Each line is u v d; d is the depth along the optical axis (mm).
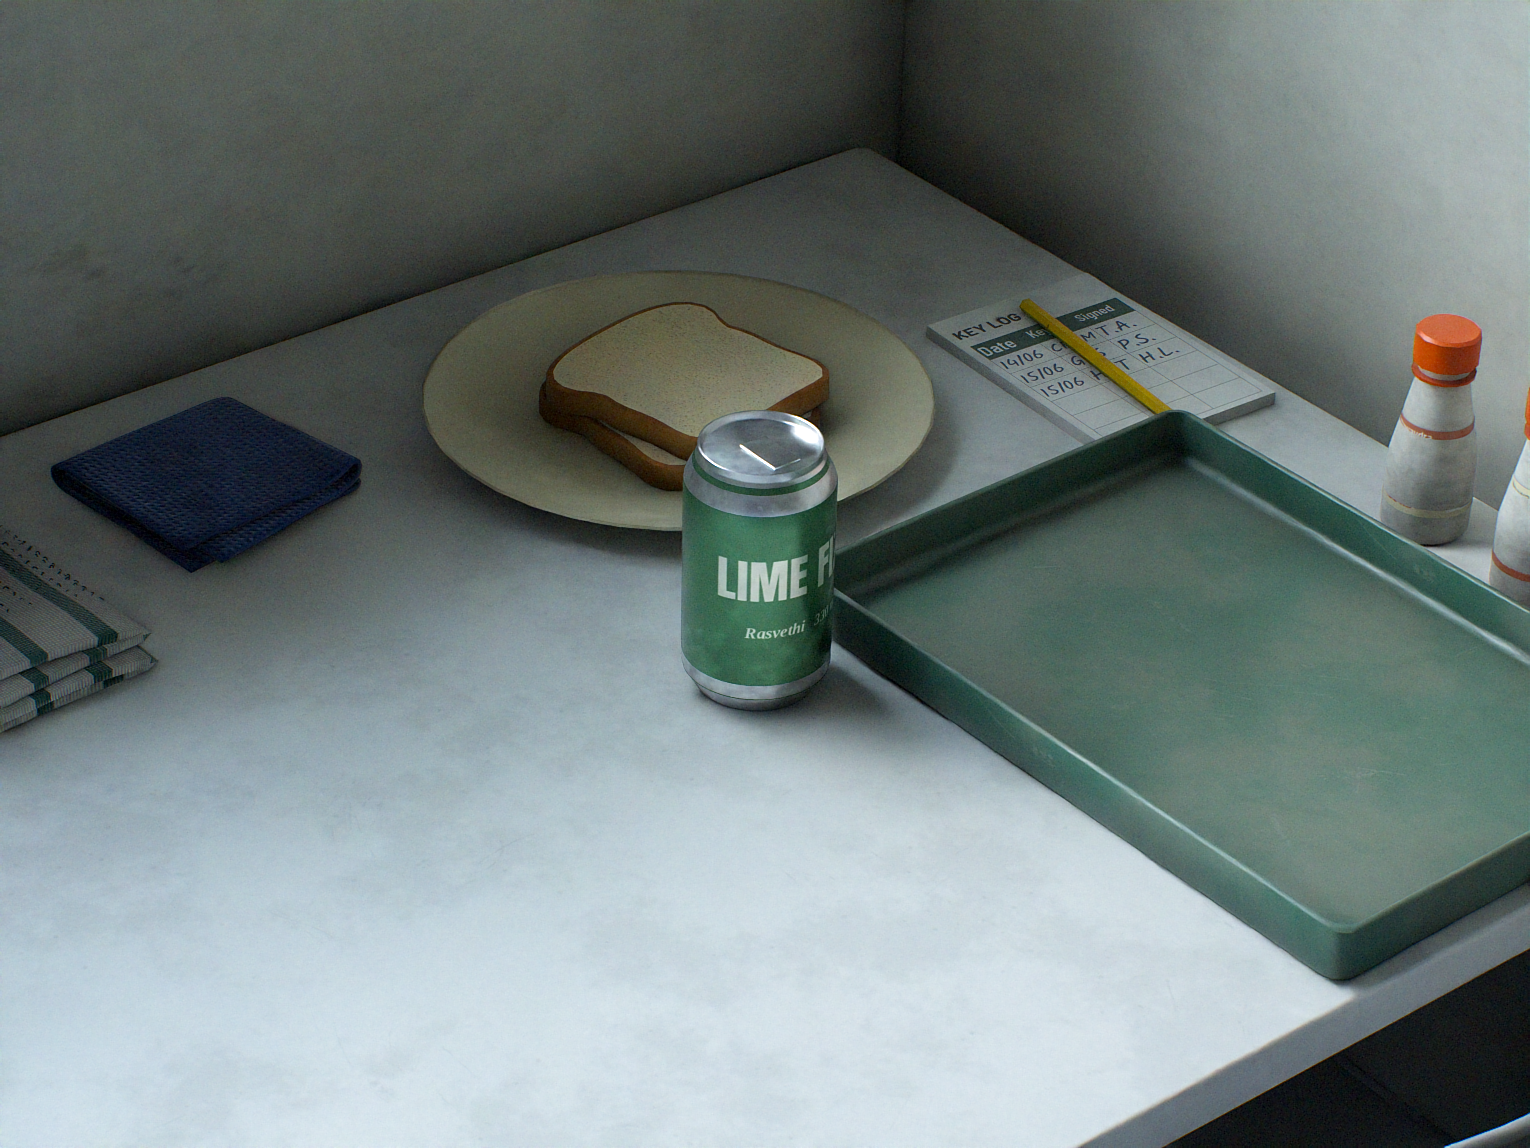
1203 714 1717
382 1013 1538
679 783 1671
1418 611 1791
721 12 2081
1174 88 2010
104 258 1897
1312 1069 1921
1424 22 1852
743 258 2069
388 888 1605
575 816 1650
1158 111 2025
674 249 2075
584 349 1921
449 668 1740
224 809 1648
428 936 1579
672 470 1854
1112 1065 1522
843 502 1866
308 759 1680
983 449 1910
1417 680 1743
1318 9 1907
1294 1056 1548
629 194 2097
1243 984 1566
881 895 1609
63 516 1839
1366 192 1921
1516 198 1842
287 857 1621
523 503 1858
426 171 2001
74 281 1892
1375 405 1966
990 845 1640
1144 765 1684
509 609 1781
